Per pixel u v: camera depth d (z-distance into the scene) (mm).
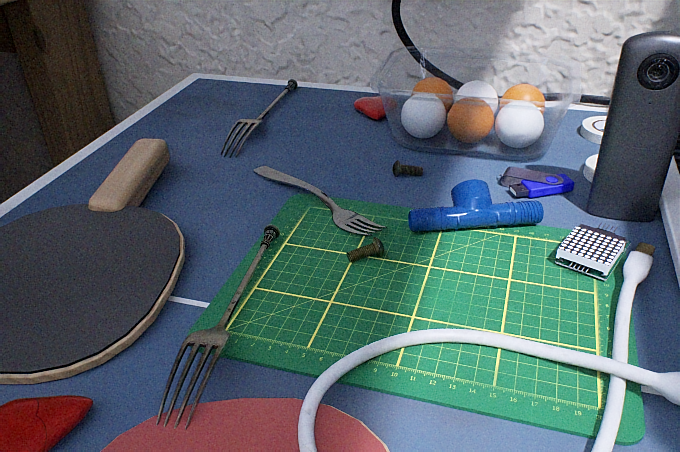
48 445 283
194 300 379
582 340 337
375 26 670
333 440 278
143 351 344
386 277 389
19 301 366
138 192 462
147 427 289
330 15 679
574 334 341
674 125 395
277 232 424
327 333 347
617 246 386
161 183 506
